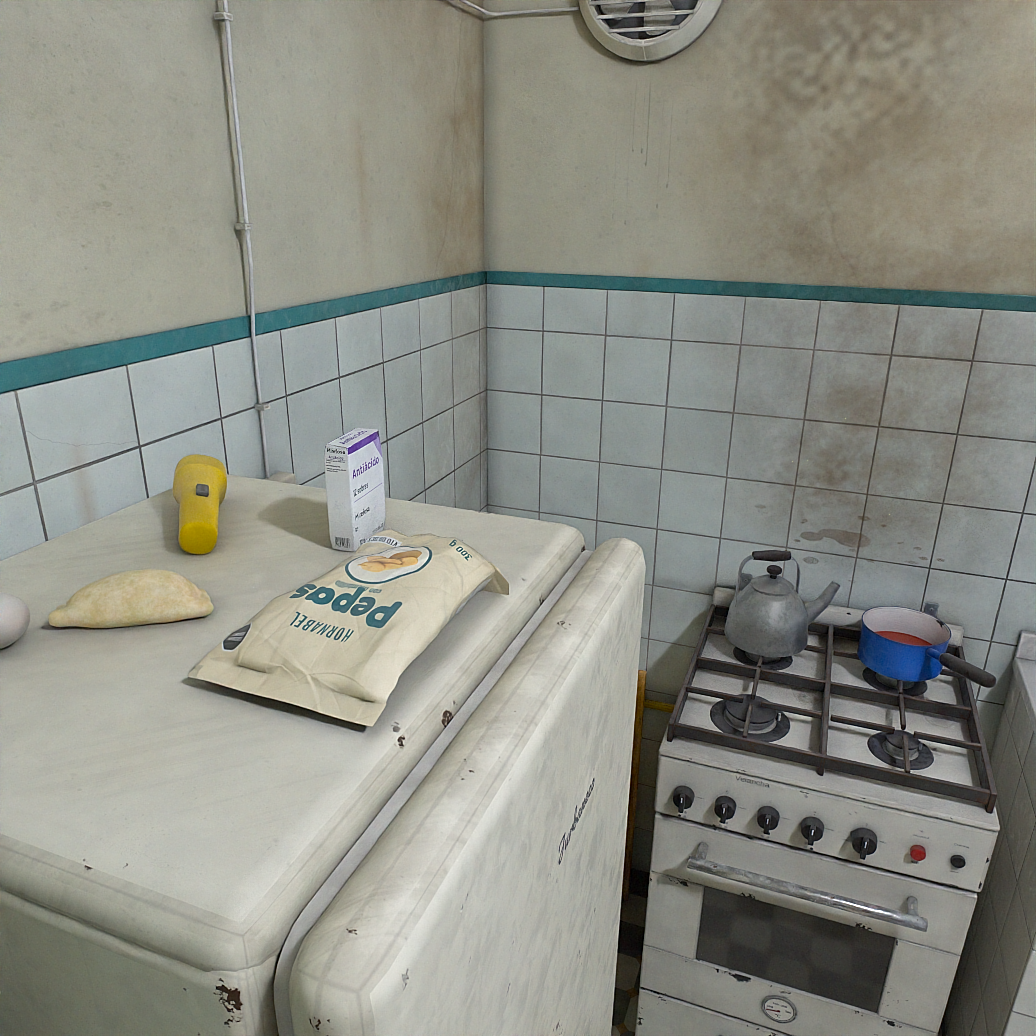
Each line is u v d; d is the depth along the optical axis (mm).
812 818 1427
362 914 400
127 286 968
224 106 1073
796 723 1579
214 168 1073
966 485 1702
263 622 585
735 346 1774
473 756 515
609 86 1696
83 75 873
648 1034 1754
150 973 410
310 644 569
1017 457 1650
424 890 423
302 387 1308
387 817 482
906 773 1381
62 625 638
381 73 1406
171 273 1029
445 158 1667
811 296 1688
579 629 675
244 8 1081
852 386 1717
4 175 807
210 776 484
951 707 1568
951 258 1582
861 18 1504
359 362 1456
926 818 1359
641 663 2122
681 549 1976
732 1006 1644
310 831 447
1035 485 1655
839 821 1417
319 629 582
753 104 1614
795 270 1688
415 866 432
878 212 1600
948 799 1380
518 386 1985
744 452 1844
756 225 1686
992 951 1625
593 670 685
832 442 1769
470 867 462
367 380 1490
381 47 1395
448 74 1629
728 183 1678
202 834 440
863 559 1830
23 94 813
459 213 1761
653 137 1699
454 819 467
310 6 1206
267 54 1135
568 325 1890
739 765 1460
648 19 1605
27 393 856
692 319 1787
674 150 1693
